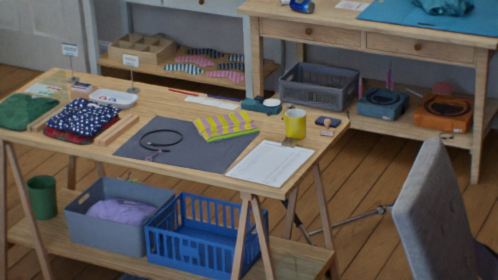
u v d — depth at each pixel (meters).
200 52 6.214
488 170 5.259
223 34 6.198
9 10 6.477
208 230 4.443
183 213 4.459
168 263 4.217
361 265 4.554
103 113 4.120
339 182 5.204
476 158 5.076
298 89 5.493
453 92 5.617
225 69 5.998
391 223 4.849
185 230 4.457
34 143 4.036
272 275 3.852
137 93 4.387
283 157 3.834
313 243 4.531
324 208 4.248
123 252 4.311
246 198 3.715
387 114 5.324
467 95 5.577
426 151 3.292
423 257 3.026
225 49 6.237
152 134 4.038
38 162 5.501
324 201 4.238
